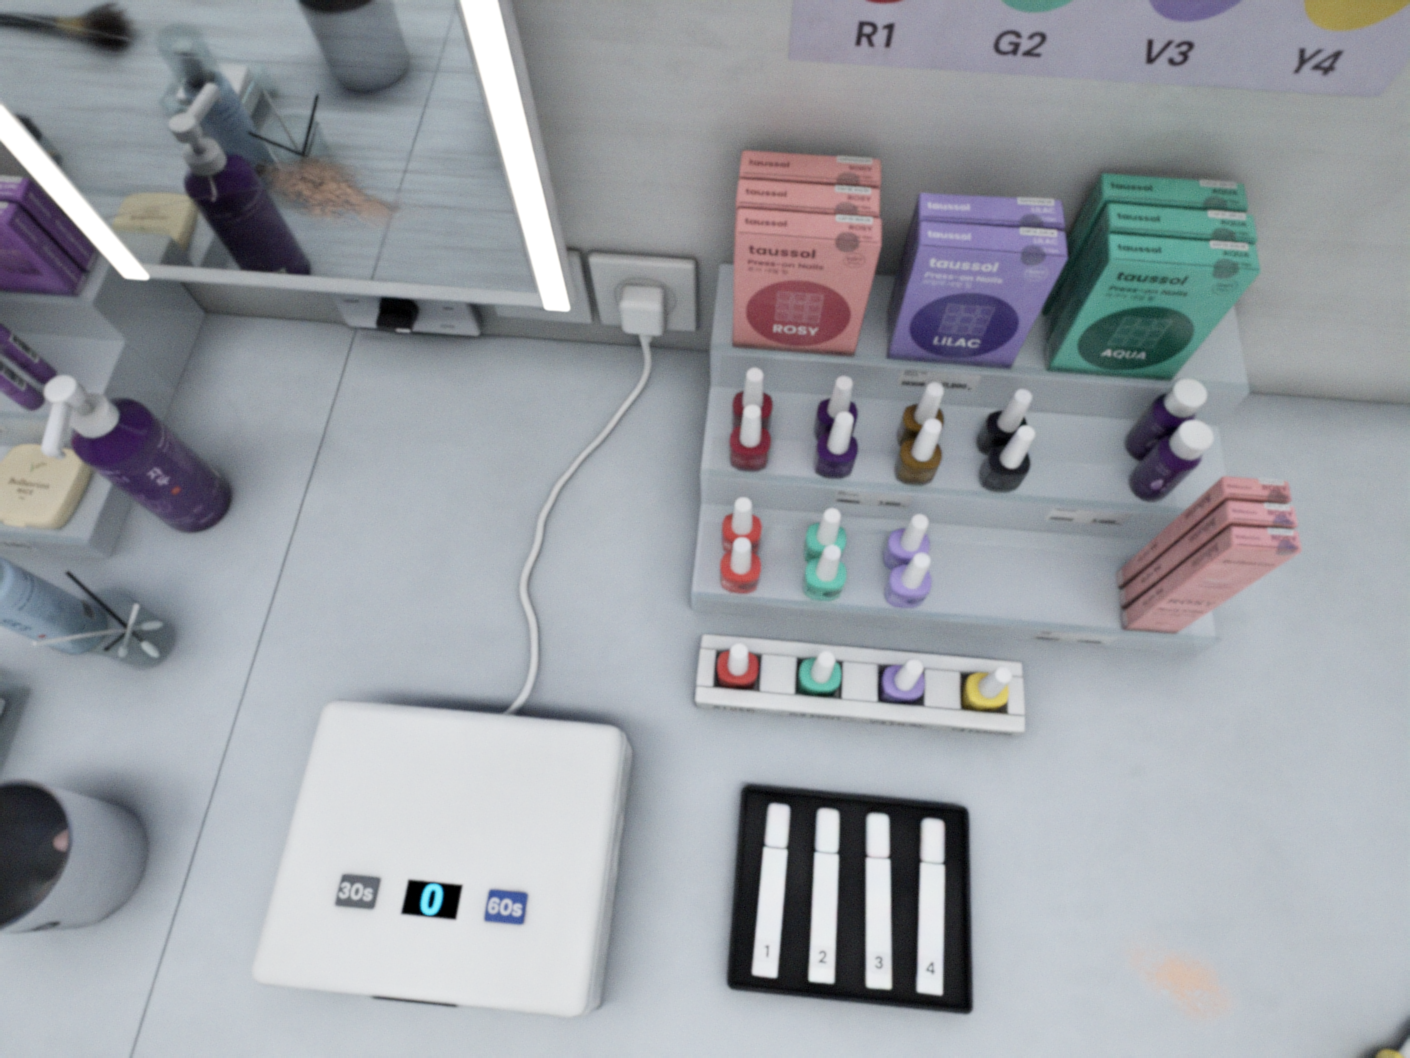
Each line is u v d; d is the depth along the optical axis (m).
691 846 0.641
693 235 0.681
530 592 0.719
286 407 0.790
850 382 0.630
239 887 0.631
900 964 0.606
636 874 0.633
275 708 0.682
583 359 0.810
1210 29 0.496
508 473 0.763
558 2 0.518
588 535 0.739
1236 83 0.524
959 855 0.634
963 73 0.535
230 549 0.735
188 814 0.651
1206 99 0.536
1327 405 0.788
